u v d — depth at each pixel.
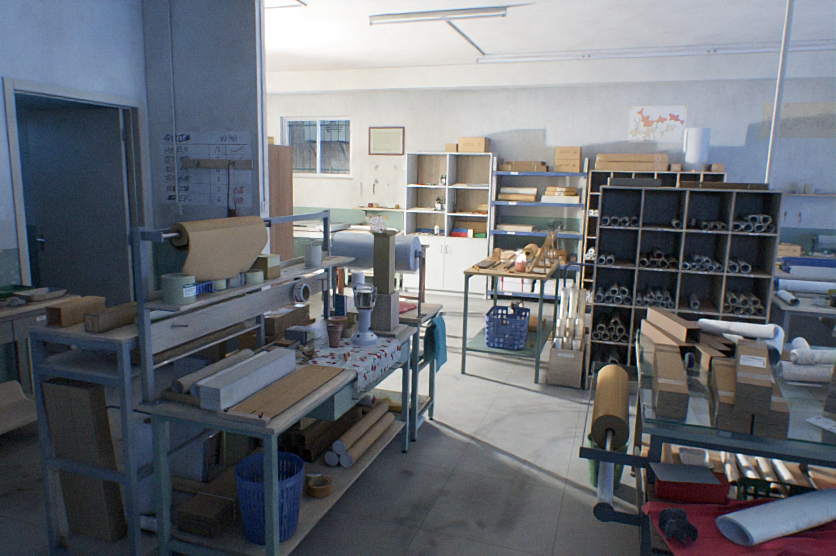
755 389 1.804
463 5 4.767
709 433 2.043
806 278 4.625
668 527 1.752
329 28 5.617
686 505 1.942
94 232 4.862
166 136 4.664
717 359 2.376
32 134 4.927
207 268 2.296
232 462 3.051
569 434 3.808
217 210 4.619
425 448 3.566
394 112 8.489
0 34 3.551
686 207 4.189
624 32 5.515
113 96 4.347
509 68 7.057
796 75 6.145
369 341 3.015
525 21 5.209
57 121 4.814
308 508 2.536
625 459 2.175
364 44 6.270
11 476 3.135
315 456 2.969
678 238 4.491
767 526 1.749
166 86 4.593
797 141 6.963
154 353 2.368
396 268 3.495
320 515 2.486
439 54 6.695
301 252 9.331
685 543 1.735
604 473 2.511
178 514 2.342
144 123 4.645
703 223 4.218
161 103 4.632
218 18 4.357
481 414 4.098
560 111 7.761
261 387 2.377
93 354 2.416
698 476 1.983
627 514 2.204
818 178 6.953
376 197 8.781
